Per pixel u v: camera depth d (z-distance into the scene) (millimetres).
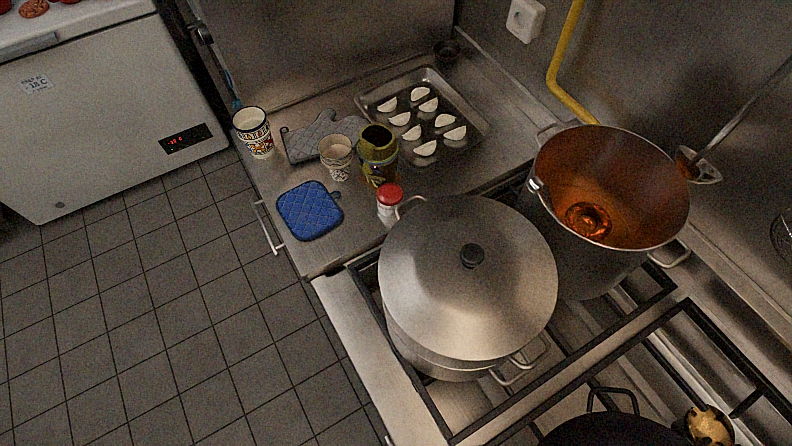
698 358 952
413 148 1052
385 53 1171
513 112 1119
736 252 763
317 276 908
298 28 971
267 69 1012
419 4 1101
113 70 1545
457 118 1106
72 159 1724
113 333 1666
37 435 1469
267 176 1008
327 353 1627
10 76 1378
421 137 1071
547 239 717
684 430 764
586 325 952
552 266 644
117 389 1554
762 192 673
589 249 662
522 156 1039
